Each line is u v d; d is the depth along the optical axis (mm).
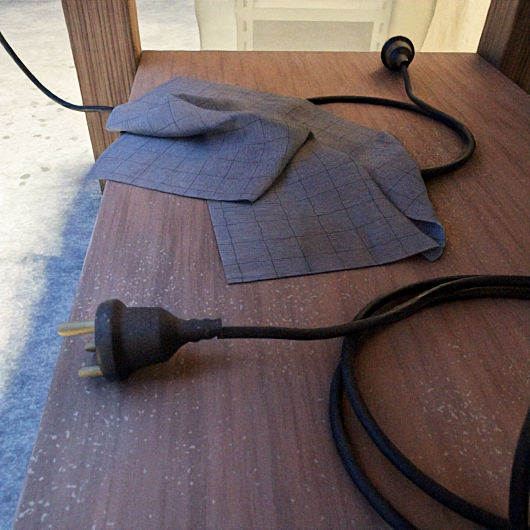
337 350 295
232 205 405
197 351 290
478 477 239
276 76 635
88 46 616
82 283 330
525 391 278
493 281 326
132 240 367
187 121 471
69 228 743
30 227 741
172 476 233
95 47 618
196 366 282
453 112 571
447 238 385
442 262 362
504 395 275
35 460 236
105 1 587
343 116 550
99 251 356
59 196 806
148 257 353
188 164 450
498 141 518
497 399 273
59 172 863
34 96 1104
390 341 302
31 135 963
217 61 669
